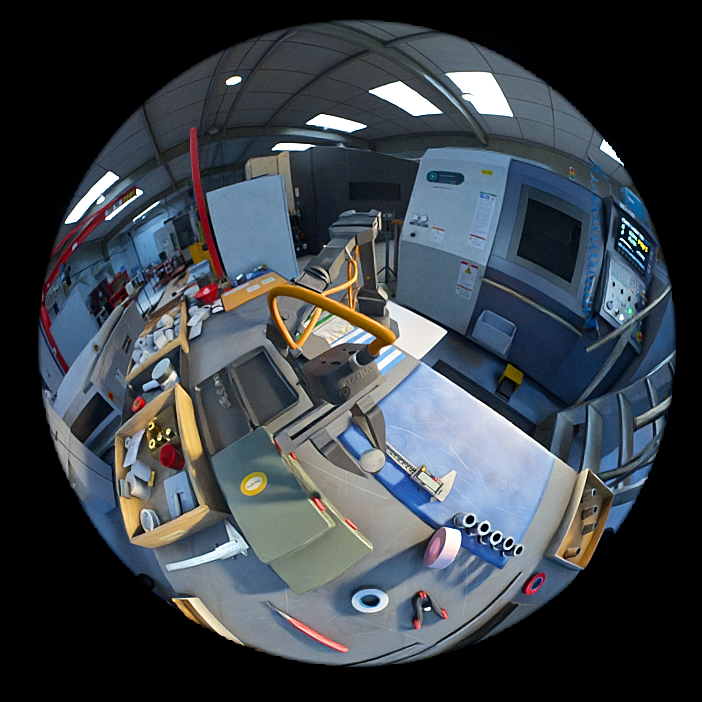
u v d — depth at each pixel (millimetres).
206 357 521
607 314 479
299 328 216
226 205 757
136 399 346
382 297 622
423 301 1850
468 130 3379
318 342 220
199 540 148
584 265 617
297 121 3891
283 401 403
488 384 1371
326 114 3631
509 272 1091
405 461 298
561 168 1915
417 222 1509
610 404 417
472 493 236
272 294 119
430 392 406
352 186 4061
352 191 4151
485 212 1073
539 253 1248
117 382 876
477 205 1098
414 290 1869
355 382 134
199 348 556
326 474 292
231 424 355
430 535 196
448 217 1301
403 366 469
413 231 1560
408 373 452
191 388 427
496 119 1935
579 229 628
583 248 584
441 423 349
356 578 148
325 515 189
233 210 803
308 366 148
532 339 1114
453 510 221
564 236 1006
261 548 134
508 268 1089
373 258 509
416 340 703
